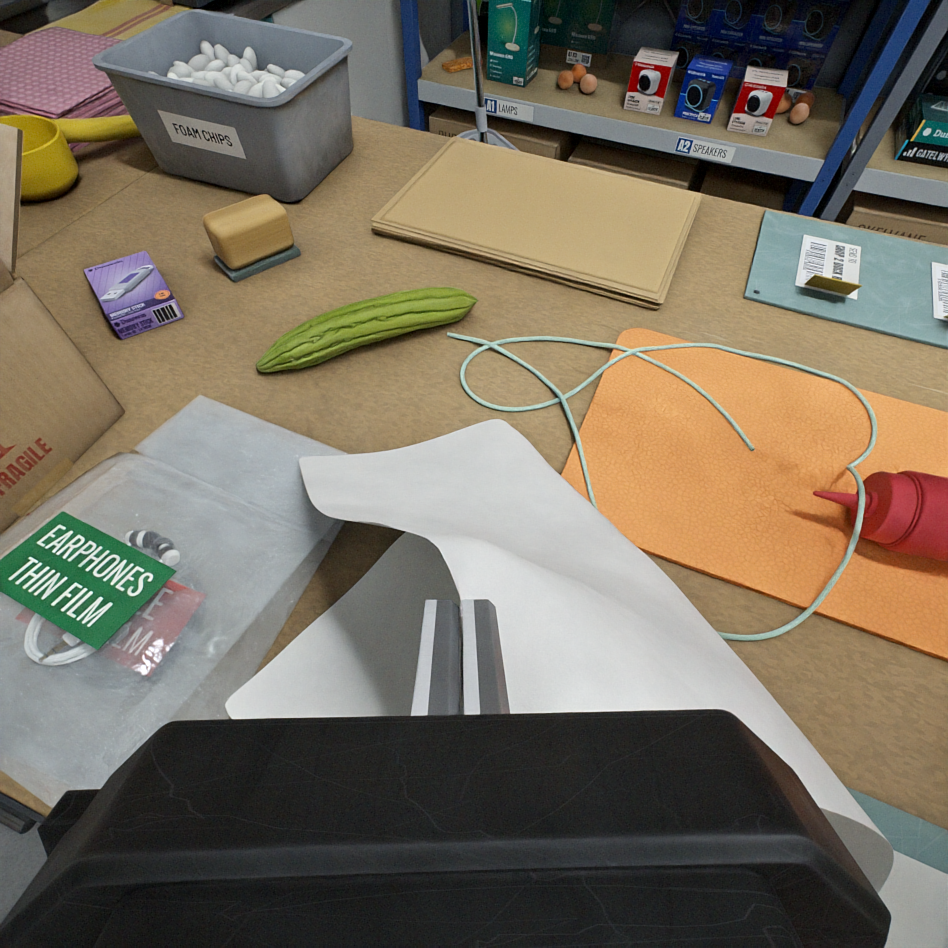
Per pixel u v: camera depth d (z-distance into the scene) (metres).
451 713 0.107
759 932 0.063
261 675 0.327
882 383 0.472
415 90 1.655
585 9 1.605
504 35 1.537
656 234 0.567
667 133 1.486
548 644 0.159
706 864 0.070
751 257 0.569
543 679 0.155
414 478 0.363
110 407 0.425
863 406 0.451
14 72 0.687
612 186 0.617
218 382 0.461
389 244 0.571
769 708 0.228
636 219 0.581
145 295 0.490
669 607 0.264
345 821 0.073
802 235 0.585
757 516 0.392
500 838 0.071
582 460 0.412
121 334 0.483
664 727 0.088
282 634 0.345
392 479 0.360
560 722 0.089
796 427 0.438
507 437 0.399
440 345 0.489
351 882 0.068
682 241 0.565
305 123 0.569
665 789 0.077
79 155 0.657
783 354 0.490
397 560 0.366
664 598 0.273
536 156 0.653
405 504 0.327
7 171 0.323
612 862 0.070
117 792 0.078
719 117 1.528
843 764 0.309
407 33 1.548
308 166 0.599
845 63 1.589
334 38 0.597
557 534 0.311
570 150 1.771
